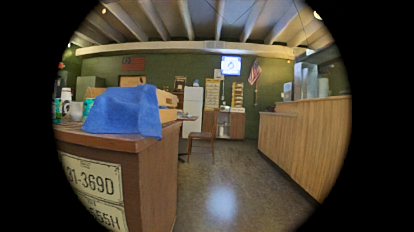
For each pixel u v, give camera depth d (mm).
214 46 3847
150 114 479
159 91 554
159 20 3277
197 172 1857
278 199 1262
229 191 1428
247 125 4274
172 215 807
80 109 607
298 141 1486
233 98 3893
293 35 3623
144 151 425
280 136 1958
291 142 1660
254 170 1977
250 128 4271
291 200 1225
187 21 3050
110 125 432
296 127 1576
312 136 1256
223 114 4300
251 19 2910
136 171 391
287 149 1739
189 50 4078
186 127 3745
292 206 1128
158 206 555
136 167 390
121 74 4485
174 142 809
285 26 2852
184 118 2004
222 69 4190
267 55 4043
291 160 1619
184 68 4349
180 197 1286
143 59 4401
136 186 392
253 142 3796
